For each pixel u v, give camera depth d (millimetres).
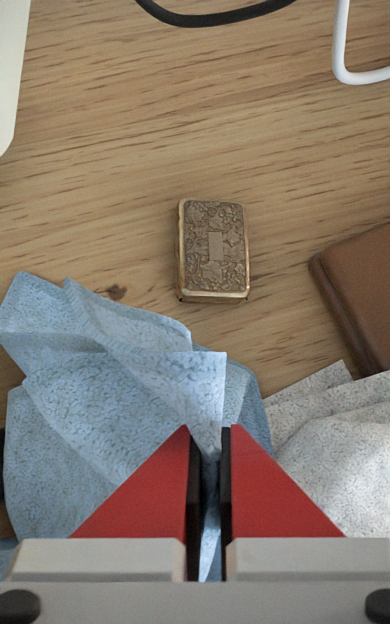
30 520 328
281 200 413
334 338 401
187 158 408
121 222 393
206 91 419
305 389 389
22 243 381
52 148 395
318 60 437
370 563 135
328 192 419
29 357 324
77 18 414
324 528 153
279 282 402
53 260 382
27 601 119
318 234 413
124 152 402
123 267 388
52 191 390
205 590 124
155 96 413
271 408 375
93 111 404
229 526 169
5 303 367
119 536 151
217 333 390
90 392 230
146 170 402
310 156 422
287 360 394
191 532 169
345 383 394
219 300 385
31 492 327
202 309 391
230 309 394
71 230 388
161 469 176
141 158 403
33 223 385
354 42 444
